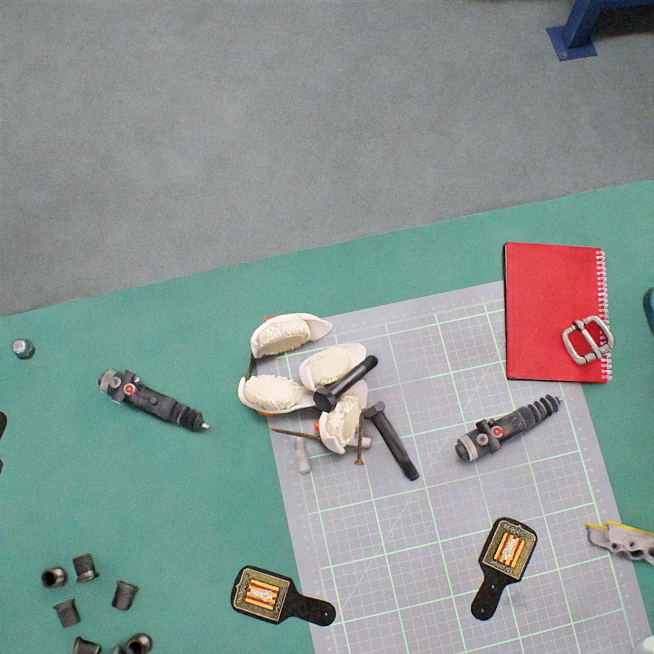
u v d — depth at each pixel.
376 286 0.692
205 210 1.647
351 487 0.634
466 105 1.727
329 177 1.670
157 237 1.628
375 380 0.662
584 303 0.677
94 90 1.746
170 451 0.647
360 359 0.662
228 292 0.691
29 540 0.623
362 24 1.799
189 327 0.681
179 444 0.649
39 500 0.634
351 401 0.628
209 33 1.793
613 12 1.816
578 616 0.600
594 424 0.652
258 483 0.639
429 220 1.637
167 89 1.744
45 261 1.612
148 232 1.631
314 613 0.602
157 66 1.765
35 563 0.617
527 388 0.660
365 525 0.625
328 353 0.632
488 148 1.692
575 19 1.683
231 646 0.598
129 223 1.638
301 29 1.795
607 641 0.593
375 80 1.748
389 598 0.606
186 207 1.649
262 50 1.776
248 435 0.651
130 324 0.682
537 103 1.730
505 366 0.666
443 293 0.687
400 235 0.708
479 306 0.683
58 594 0.610
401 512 0.628
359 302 0.688
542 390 0.659
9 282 1.598
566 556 0.615
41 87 1.751
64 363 0.671
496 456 0.642
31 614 0.604
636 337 0.677
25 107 1.734
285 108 1.725
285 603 0.605
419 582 0.610
